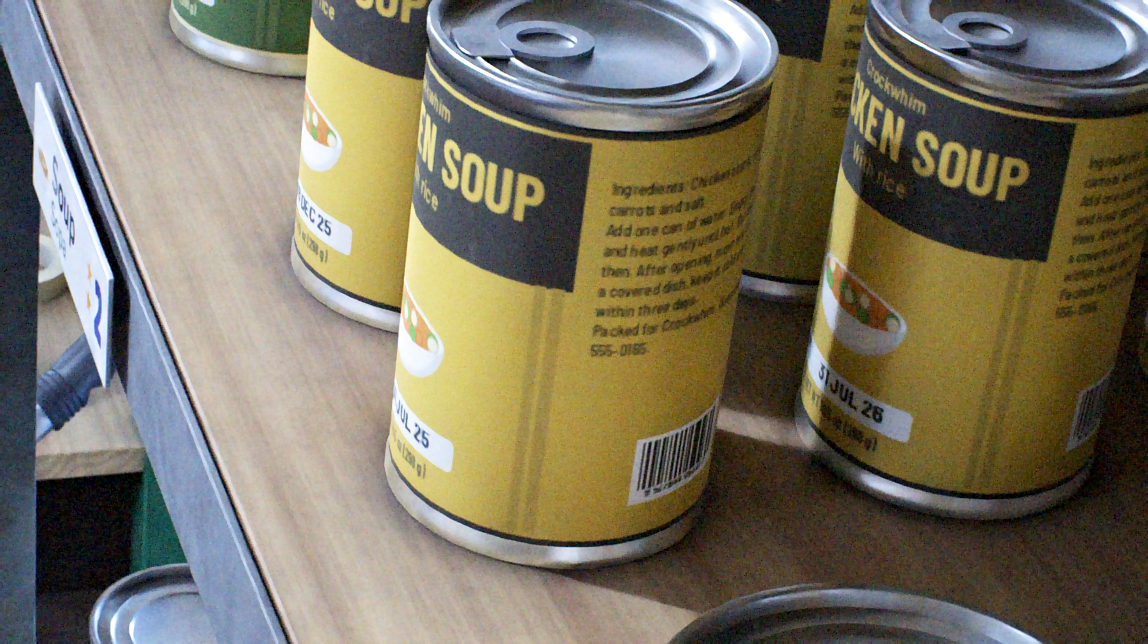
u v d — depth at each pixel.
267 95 0.715
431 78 0.518
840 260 0.574
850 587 0.483
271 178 0.675
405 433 0.552
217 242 0.644
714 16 0.544
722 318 0.537
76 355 1.537
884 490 0.579
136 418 0.633
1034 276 0.549
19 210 0.954
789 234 0.642
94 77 0.713
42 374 2.606
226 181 0.671
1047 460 0.576
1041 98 0.530
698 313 0.528
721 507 0.572
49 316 2.700
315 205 0.618
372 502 0.558
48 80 0.722
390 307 0.615
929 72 0.538
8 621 1.042
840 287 0.575
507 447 0.533
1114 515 0.586
